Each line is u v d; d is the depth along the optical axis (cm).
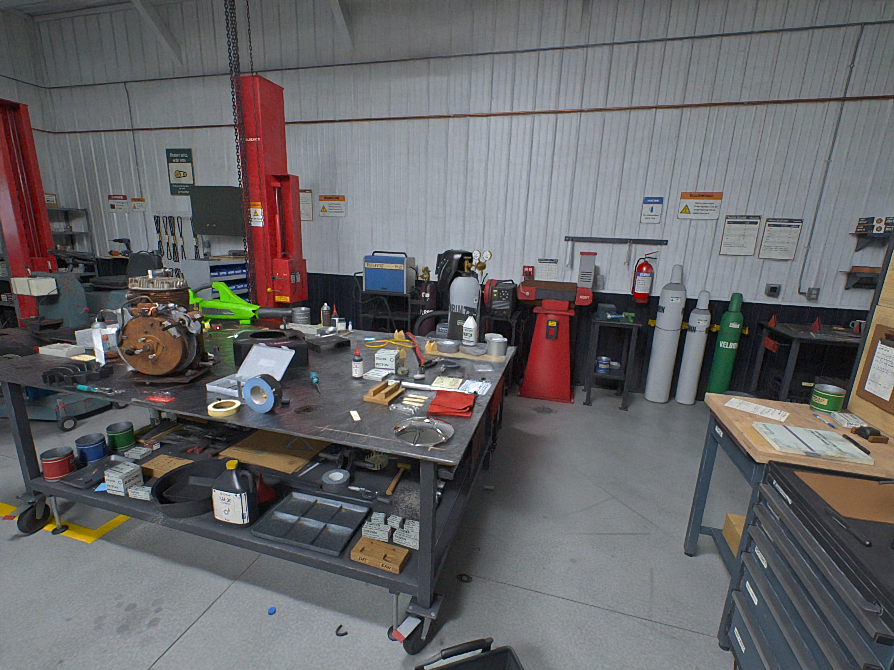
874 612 90.1
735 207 389.2
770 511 134.8
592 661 160.4
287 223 360.8
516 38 406.7
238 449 245.3
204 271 431.6
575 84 403.0
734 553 191.2
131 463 209.7
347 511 196.7
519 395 426.1
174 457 228.4
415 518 194.0
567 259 440.9
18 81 552.2
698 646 168.0
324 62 465.5
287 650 160.2
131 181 576.2
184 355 180.9
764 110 366.0
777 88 361.6
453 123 441.8
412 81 444.0
